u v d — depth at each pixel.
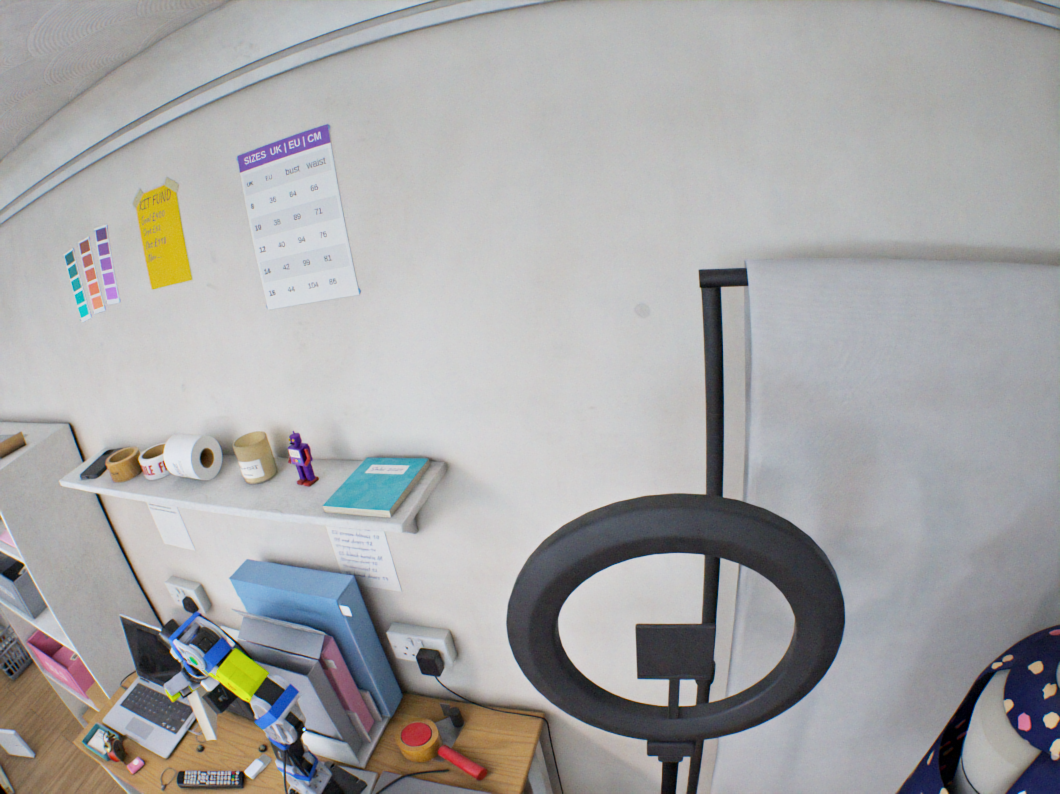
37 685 2.018
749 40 0.698
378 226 0.926
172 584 1.433
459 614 1.220
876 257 0.772
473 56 0.789
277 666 1.138
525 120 0.814
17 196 1.091
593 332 0.918
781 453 0.756
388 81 0.828
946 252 0.738
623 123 0.787
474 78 0.803
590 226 0.856
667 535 0.493
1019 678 0.450
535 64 0.778
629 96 0.770
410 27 0.772
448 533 1.134
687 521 0.488
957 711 0.545
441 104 0.828
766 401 0.733
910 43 0.631
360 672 1.216
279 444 1.151
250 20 0.782
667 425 0.950
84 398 1.291
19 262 1.185
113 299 1.126
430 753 1.149
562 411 0.981
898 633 0.828
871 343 0.671
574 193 0.842
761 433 0.752
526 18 0.751
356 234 0.939
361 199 0.914
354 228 0.936
